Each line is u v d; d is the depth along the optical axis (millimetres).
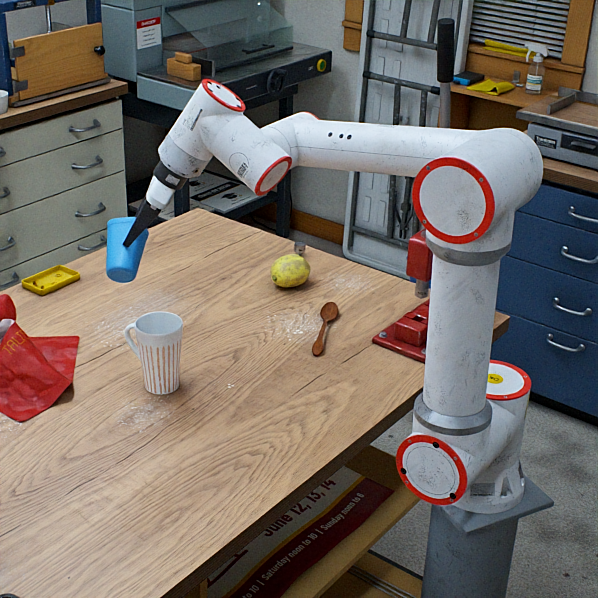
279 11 4328
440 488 1490
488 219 1278
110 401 1830
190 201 4277
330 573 2056
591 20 3519
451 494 1482
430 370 1446
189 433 1752
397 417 1863
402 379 1932
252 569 2056
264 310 2157
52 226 3510
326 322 2083
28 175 3355
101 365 1938
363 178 4270
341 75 4252
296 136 1615
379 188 4237
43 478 1629
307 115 1668
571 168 3066
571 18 3551
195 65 3597
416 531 2865
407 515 2925
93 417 1784
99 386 1873
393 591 2469
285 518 2199
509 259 3264
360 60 4070
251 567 2061
